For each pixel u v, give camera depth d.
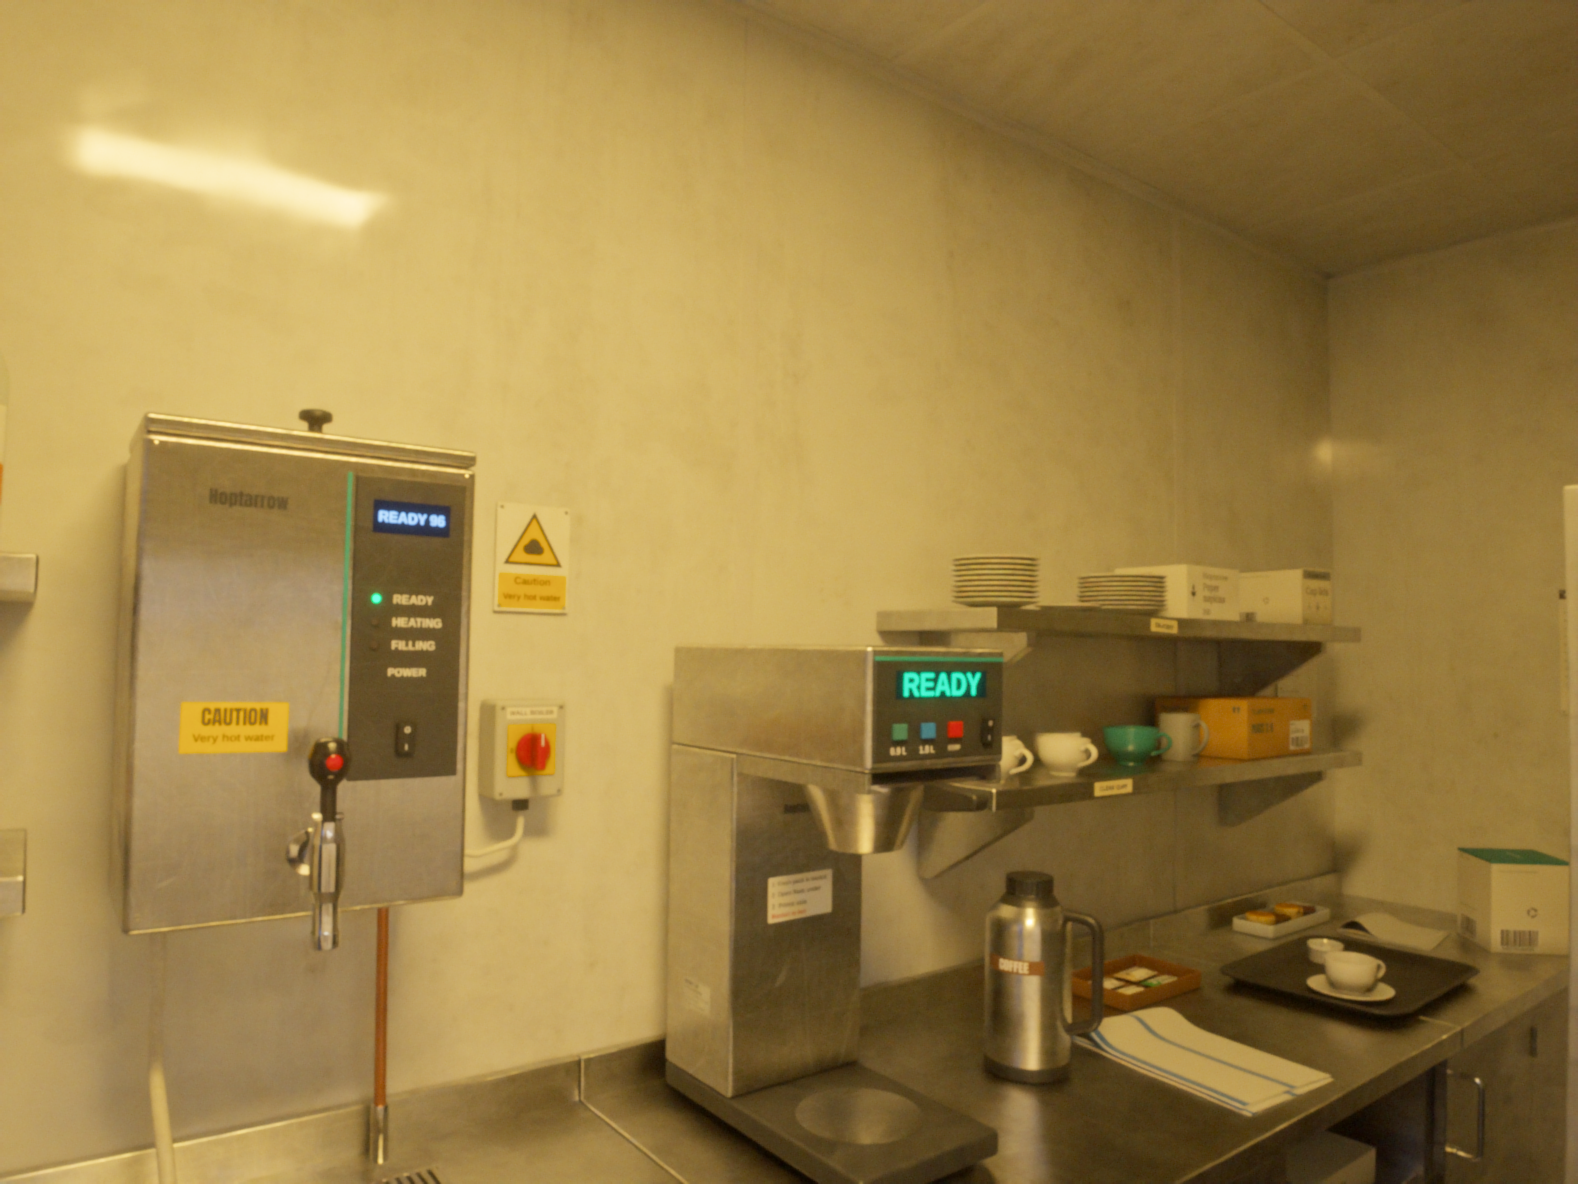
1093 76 1.905
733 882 1.371
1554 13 1.643
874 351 1.853
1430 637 2.636
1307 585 2.303
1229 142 2.136
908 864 1.862
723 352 1.661
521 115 1.467
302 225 1.287
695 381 1.627
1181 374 2.427
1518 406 2.490
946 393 1.958
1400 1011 1.768
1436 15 1.669
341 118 1.318
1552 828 2.392
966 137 2.018
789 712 1.284
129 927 0.971
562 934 1.465
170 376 1.195
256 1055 1.223
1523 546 2.471
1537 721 2.430
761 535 1.693
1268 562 2.638
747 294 1.690
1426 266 2.675
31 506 1.109
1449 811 2.579
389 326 1.349
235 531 1.039
